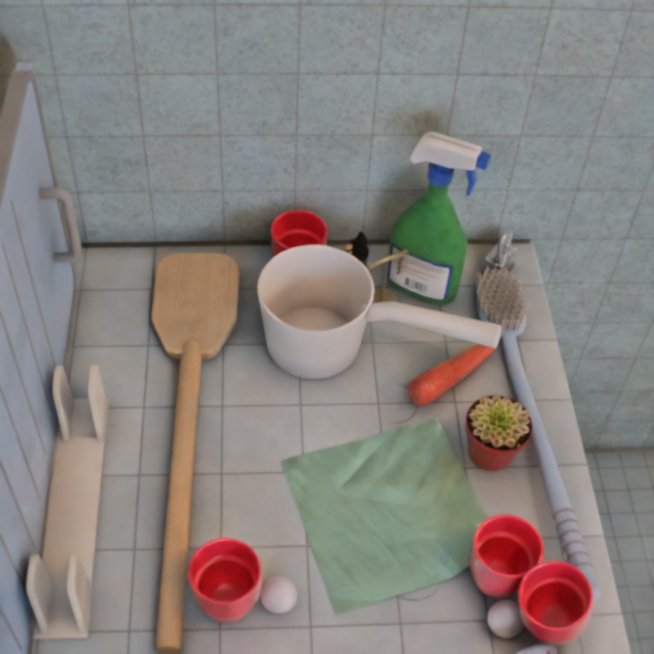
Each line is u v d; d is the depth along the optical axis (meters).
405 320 1.306
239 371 1.402
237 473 1.300
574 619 1.162
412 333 1.458
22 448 1.122
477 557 1.143
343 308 1.452
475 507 1.283
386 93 1.353
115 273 1.505
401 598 1.202
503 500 1.292
